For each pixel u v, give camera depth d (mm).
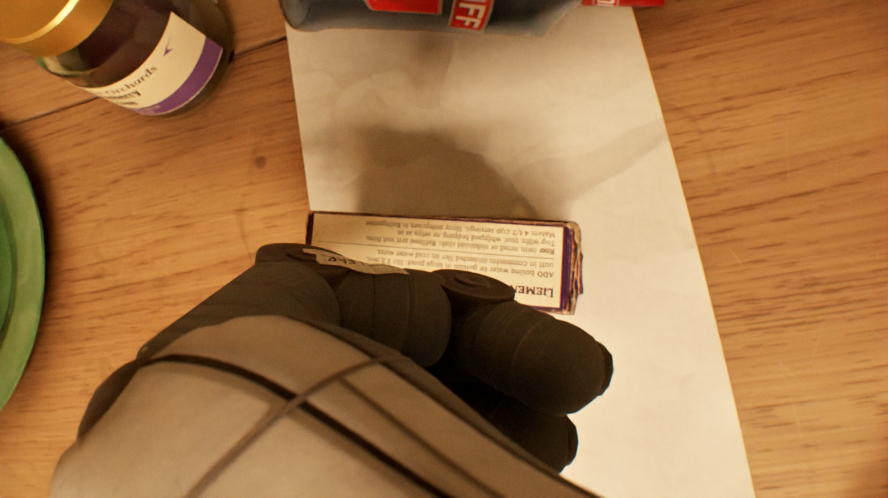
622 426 240
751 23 246
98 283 343
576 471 243
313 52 318
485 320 98
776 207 233
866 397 211
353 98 305
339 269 100
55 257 358
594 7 270
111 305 338
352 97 306
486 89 282
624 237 251
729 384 229
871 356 213
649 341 241
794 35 239
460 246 203
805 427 217
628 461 237
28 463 341
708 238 240
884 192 220
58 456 335
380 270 103
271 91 323
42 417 343
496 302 100
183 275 324
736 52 247
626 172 255
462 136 283
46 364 348
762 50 243
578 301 253
